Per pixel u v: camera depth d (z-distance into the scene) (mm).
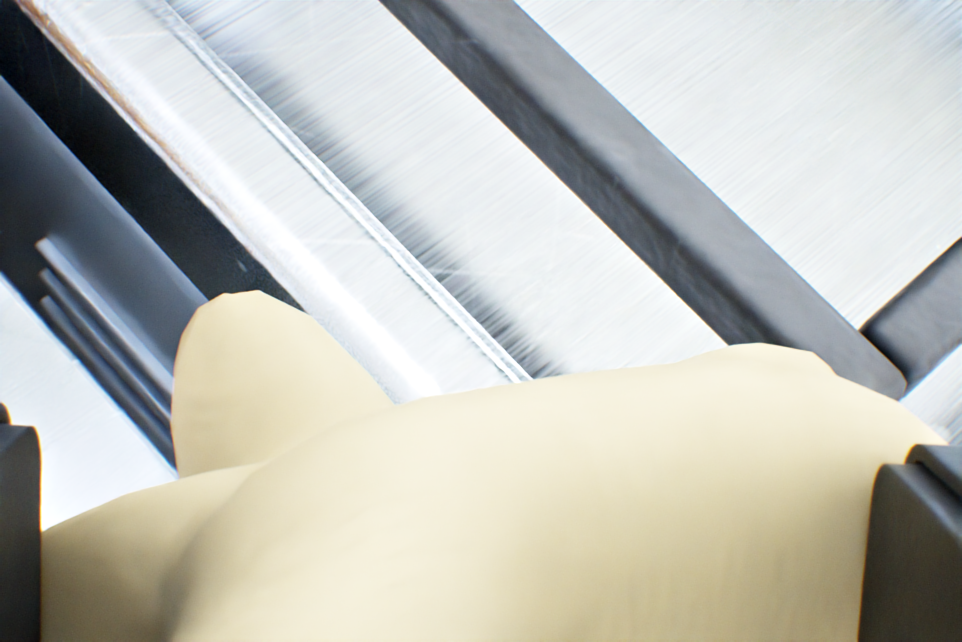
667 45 210
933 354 161
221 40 197
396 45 201
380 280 179
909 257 201
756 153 204
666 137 203
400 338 176
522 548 89
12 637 95
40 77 198
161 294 214
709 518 98
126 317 231
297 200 181
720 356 110
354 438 85
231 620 79
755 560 101
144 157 188
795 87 210
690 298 165
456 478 85
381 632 78
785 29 215
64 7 188
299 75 196
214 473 102
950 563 85
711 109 206
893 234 203
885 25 218
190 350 119
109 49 186
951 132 212
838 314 161
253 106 186
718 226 162
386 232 183
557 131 166
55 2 188
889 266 200
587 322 188
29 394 190
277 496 85
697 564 99
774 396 100
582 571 95
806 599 103
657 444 96
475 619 85
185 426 118
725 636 102
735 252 161
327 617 77
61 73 192
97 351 250
